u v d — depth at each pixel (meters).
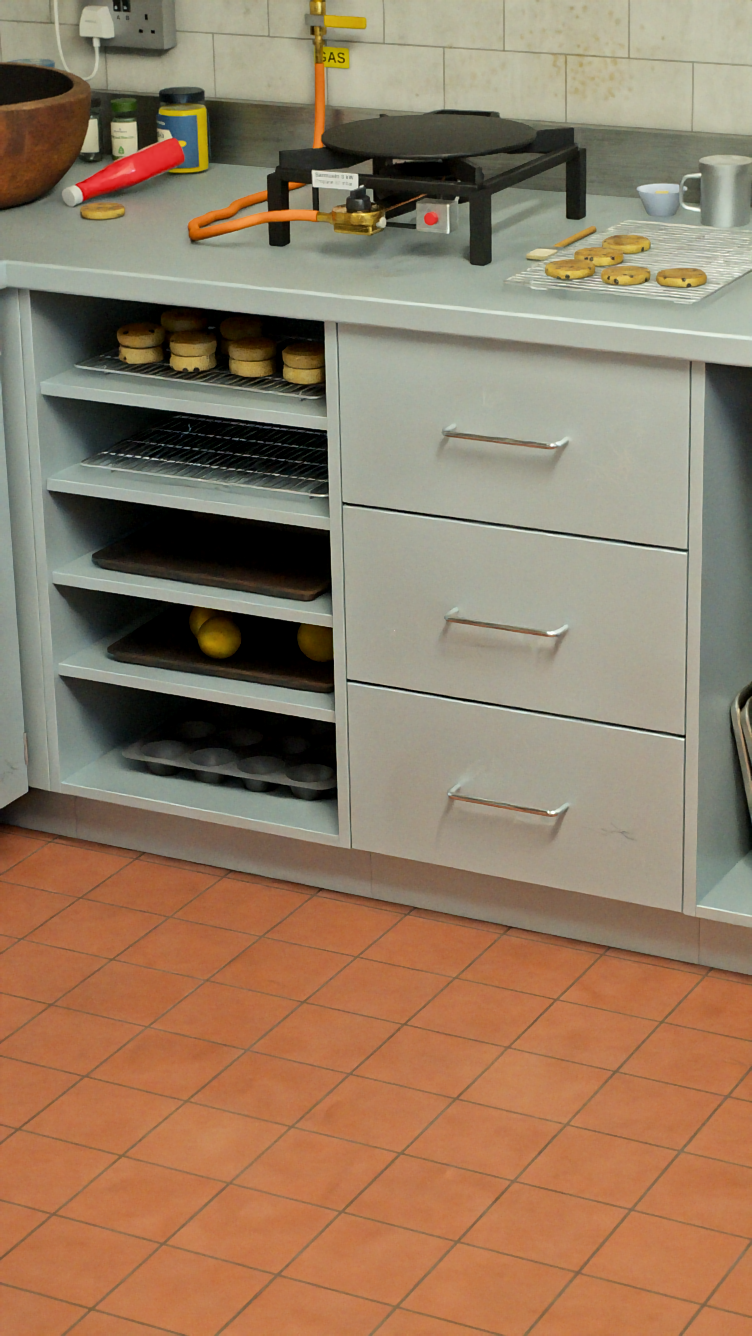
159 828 4.456
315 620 4.147
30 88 4.644
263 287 3.972
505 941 4.174
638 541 3.859
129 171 4.494
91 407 4.365
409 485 3.992
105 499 4.435
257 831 4.372
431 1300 3.331
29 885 4.383
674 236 4.193
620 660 3.927
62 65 4.848
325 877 4.341
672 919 4.088
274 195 4.165
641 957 4.117
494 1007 3.988
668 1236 3.444
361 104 4.617
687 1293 3.333
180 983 4.075
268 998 4.027
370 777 4.174
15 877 4.411
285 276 4.021
